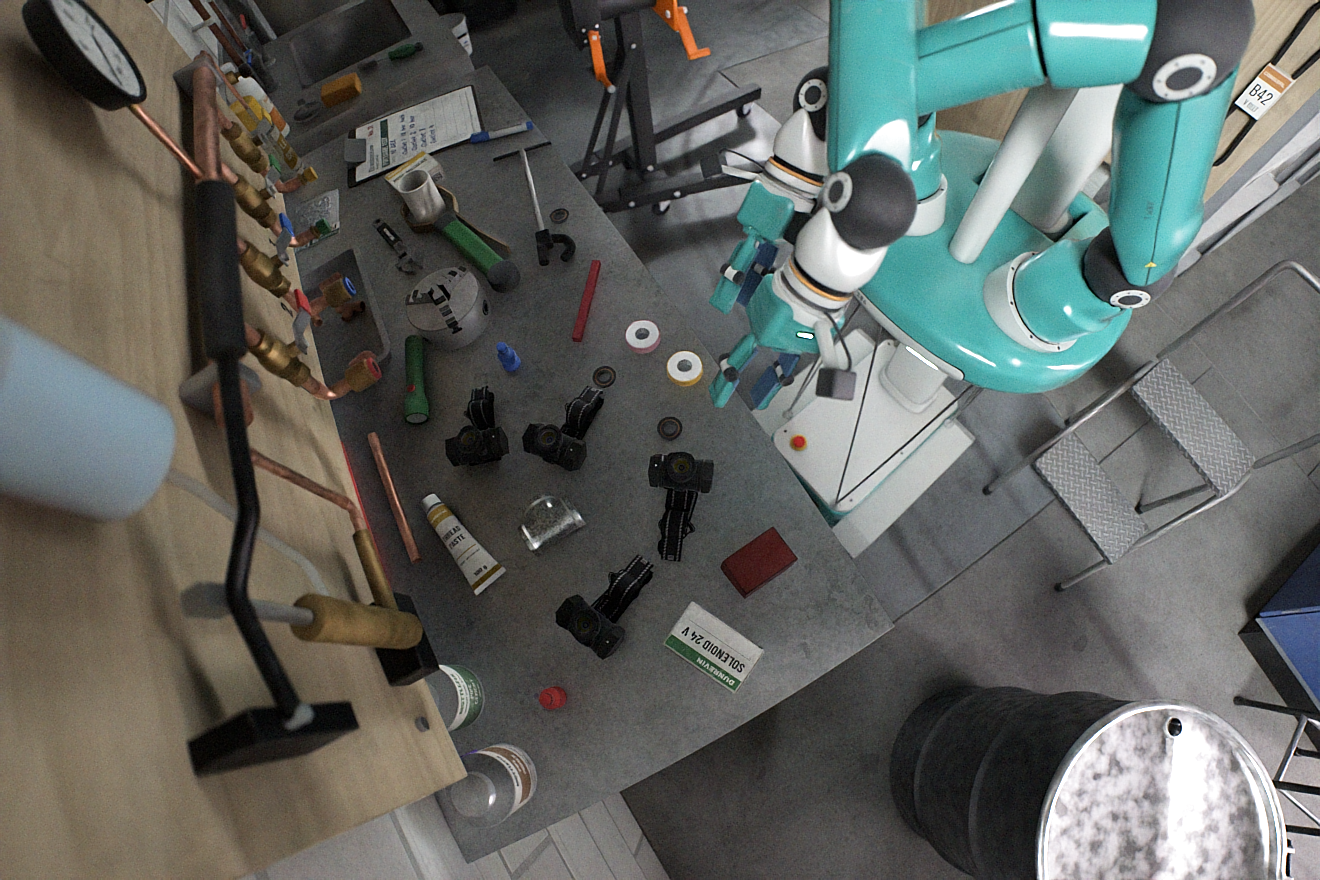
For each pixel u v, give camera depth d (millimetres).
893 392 1468
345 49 1446
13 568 176
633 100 1683
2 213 236
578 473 747
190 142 527
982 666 1409
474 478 756
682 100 2335
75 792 158
